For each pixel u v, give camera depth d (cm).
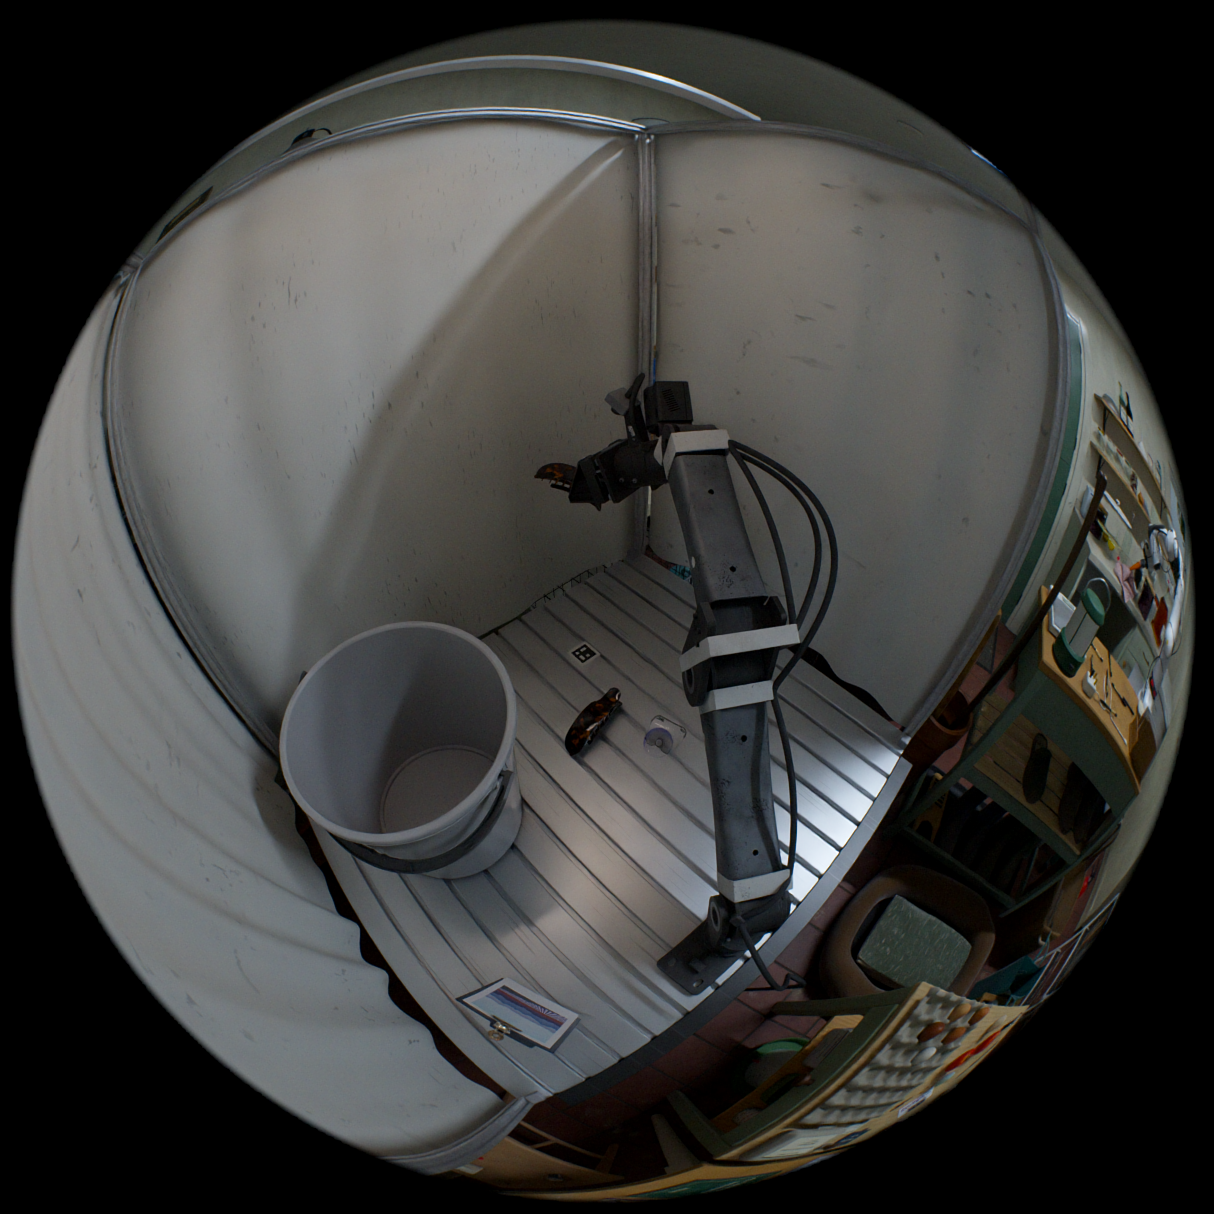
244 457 41.6
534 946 46.3
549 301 58.0
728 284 57.1
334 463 51.1
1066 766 71.9
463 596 78.3
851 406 53.1
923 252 29.8
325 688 49.4
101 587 20.2
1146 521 57.2
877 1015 35.7
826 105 39.4
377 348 46.7
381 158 25.8
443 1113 14.9
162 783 21.9
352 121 29.3
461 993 40.0
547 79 49.2
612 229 55.1
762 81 36.7
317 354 40.8
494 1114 20.7
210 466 37.1
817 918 101.9
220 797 33.1
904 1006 31.6
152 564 33.2
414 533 66.7
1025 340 24.6
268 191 17.2
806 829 56.9
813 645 81.6
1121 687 45.9
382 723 59.1
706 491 46.4
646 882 53.1
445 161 31.8
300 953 25.5
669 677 79.3
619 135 40.7
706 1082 63.8
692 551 45.3
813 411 57.5
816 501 41.7
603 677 78.5
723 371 68.1
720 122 30.6
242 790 41.8
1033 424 30.4
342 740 52.5
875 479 56.7
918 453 48.2
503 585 82.6
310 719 46.7
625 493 64.9
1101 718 43.2
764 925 36.9
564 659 82.4
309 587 57.7
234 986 11.5
